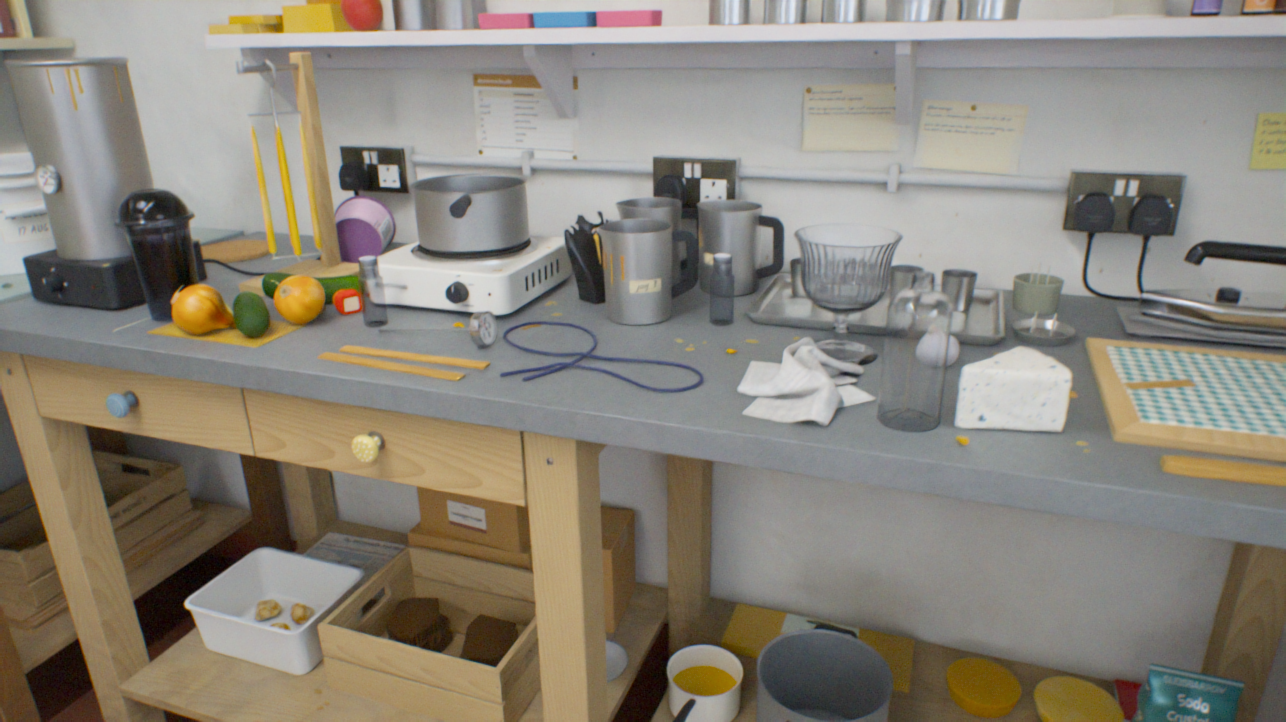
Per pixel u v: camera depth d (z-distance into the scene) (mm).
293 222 1395
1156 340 1157
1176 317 1171
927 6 1171
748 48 1380
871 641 1629
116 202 1348
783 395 998
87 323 1301
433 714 1490
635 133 1517
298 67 1398
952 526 1566
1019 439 890
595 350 1156
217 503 2223
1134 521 802
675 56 1424
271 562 1797
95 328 1278
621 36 1264
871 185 1409
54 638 1707
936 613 1639
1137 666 1536
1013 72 1282
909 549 1612
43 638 1708
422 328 1211
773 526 1698
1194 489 790
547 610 1140
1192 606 1465
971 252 1392
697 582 1707
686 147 1495
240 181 1864
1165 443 865
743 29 1202
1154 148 1253
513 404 1004
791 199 1463
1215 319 1138
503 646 1536
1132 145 1262
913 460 856
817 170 1412
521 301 1311
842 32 1159
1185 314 1161
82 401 1328
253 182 1852
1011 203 1346
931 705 1501
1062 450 866
